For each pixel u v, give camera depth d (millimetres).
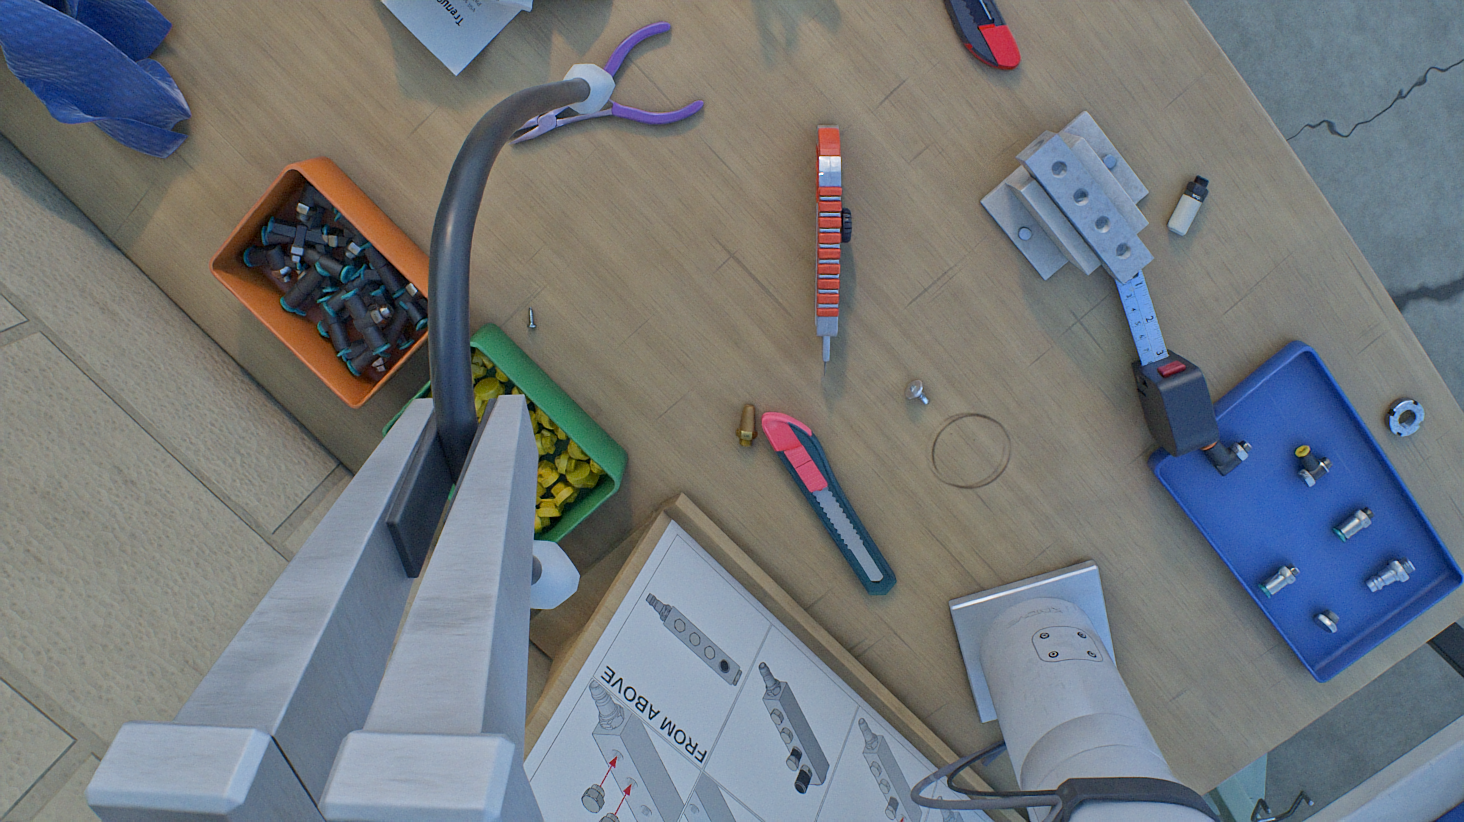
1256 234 636
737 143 633
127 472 551
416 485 159
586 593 739
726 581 719
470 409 167
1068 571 720
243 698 119
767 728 686
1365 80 1402
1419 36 1374
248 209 661
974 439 696
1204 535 692
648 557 683
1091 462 698
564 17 610
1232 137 615
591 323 679
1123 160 618
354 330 685
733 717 672
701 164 639
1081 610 722
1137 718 598
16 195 624
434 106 632
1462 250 1482
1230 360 667
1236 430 681
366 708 140
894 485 710
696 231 654
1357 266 639
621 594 656
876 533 724
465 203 172
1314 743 1825
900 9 599
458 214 170
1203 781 794
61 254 624
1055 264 644
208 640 520
